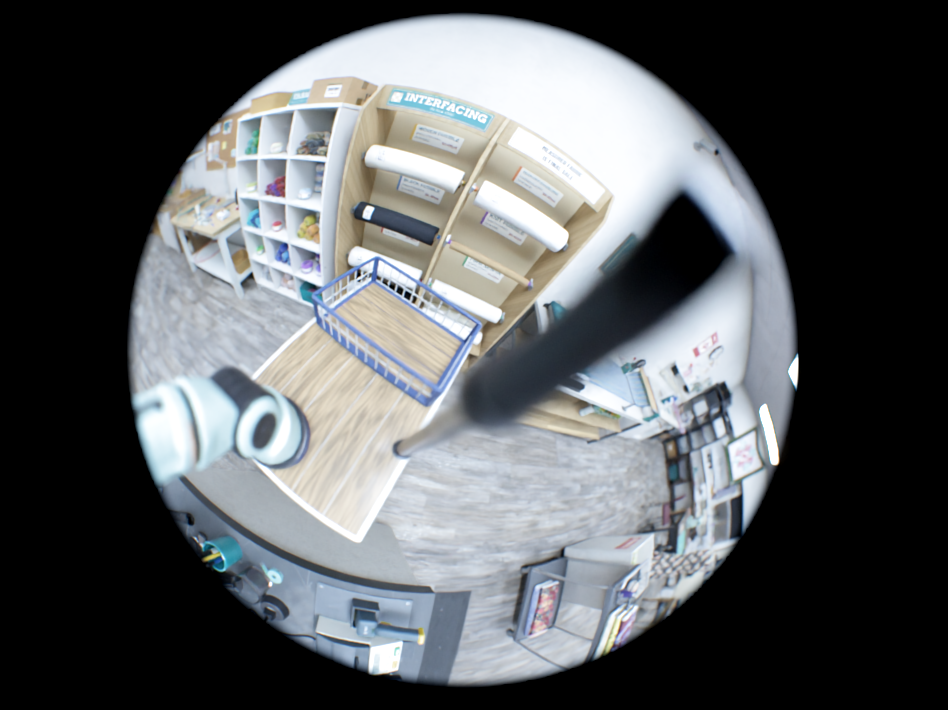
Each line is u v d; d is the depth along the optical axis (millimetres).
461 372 1843
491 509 1252
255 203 738
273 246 1007
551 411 1374
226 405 124
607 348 55
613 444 2269
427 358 599
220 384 140
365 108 370
